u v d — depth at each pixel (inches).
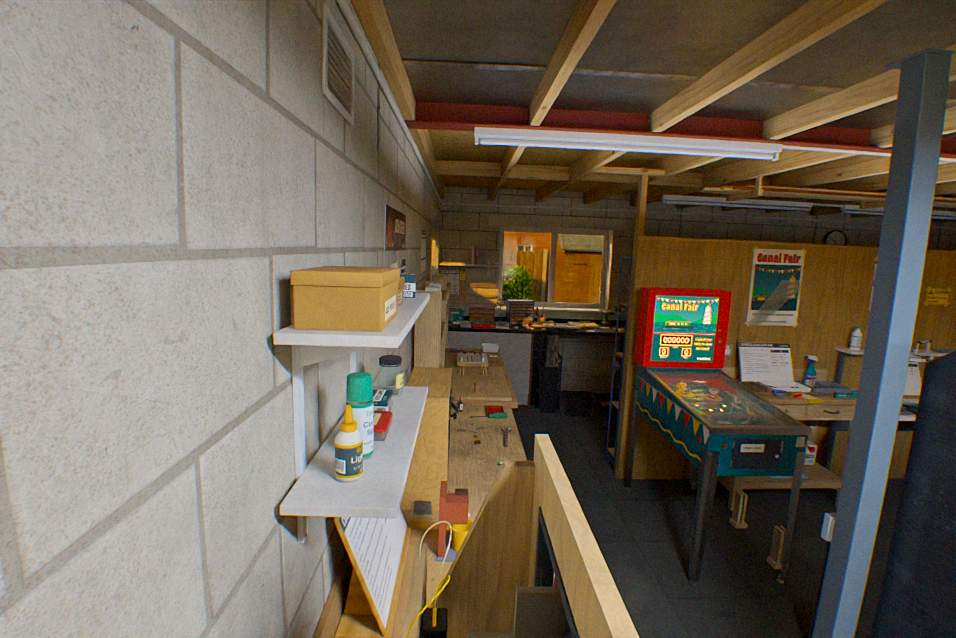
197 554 20.34
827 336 142.60
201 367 20.52
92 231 14.06
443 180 201.73
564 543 17.85
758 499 136.59
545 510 21.91
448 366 141.94
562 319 231.79
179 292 18.73
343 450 31.47
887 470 52.95
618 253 228.45
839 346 143.19
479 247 226.11
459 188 221.82
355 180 48.73
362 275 27.99
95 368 14.32
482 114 87.49
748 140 87.81
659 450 146.30
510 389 120.80
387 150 67.88
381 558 46.90
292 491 30.46
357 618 43.78
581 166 139.61
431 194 159.50
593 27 46.88
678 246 137.22
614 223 226.22
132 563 16.07
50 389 12.64
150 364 17.01
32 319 12.02
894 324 50.39
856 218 229.33
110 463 15.01
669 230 227.54
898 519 53.12
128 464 15.88
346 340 27.37
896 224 49.94
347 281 28.02
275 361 29.11
